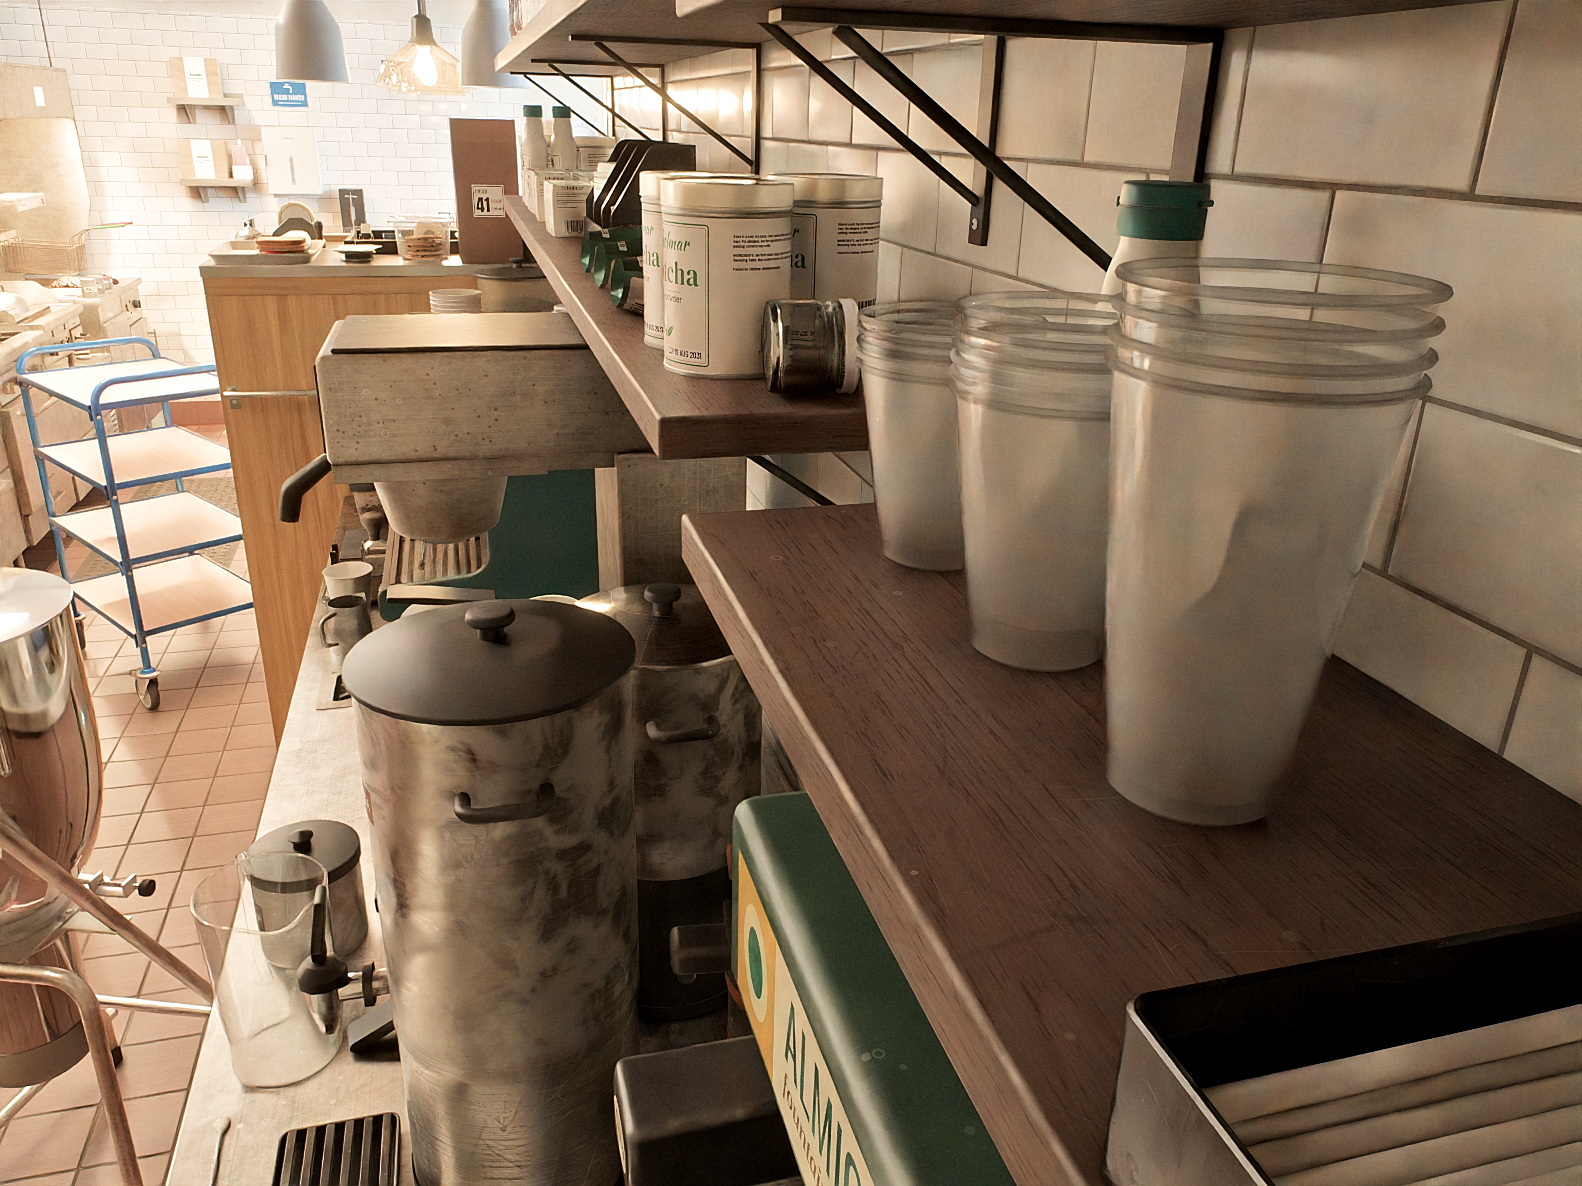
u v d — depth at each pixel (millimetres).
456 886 882
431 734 835
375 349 1198
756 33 1273
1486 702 464
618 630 969
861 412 803
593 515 2131
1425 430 482
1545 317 425
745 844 728
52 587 1746
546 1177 1004
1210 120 601
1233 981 256
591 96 2055
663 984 1269
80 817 1754
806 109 1274
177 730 3672
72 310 5385
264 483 2981
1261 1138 244
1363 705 493
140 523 3942
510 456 1267
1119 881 373
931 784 425
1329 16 503
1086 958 338
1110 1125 258
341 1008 1004
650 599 1194
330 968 981
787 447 798
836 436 804
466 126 2820
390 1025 1237
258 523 3013
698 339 876
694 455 782
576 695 860
